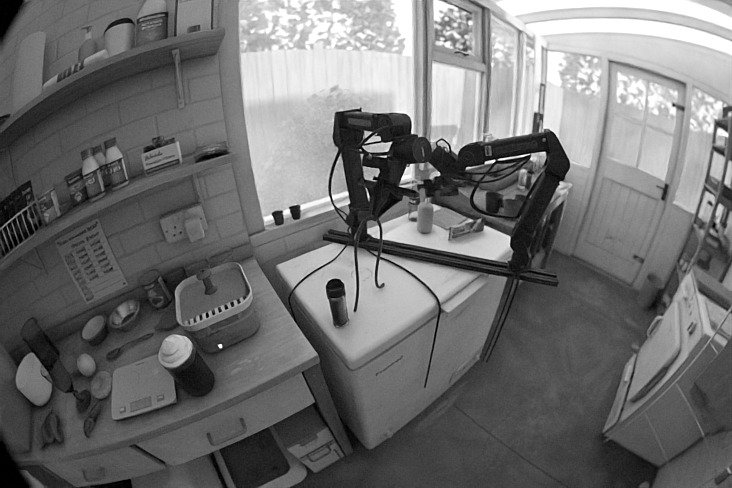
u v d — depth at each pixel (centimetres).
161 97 49.5
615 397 99.5
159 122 52.2
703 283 54.4
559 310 171.7
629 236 176.1
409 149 57.2
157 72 45.1
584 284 194.0
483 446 97.2
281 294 103.7
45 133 24.4
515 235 71.9
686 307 63.8
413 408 103.5
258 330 58.9
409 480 86.1
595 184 191.6
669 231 136.0
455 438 103.2
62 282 40.2
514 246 72.6
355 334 62.6
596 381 113.7
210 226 75.1
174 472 49.6
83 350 40.2
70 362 30.4
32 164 23.3
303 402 59.3
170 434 35.0
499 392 123.0
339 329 64.0
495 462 88.5
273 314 63.9
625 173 163.2
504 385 126.4
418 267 86.0
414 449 100.1
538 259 190.8
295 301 81.8
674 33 61.0
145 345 49.2
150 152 46.2
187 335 54.8
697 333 44.9
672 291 139.8
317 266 87.4
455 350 101.9
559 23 134.8
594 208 199.5
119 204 51.6
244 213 83.1
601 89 149.8
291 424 73.4
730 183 69.7
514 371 133.5
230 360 50.3
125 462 26.1
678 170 115.5
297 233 98.3
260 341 56.0
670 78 91.9
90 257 47.6
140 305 61.8
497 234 103.7
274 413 53.9
